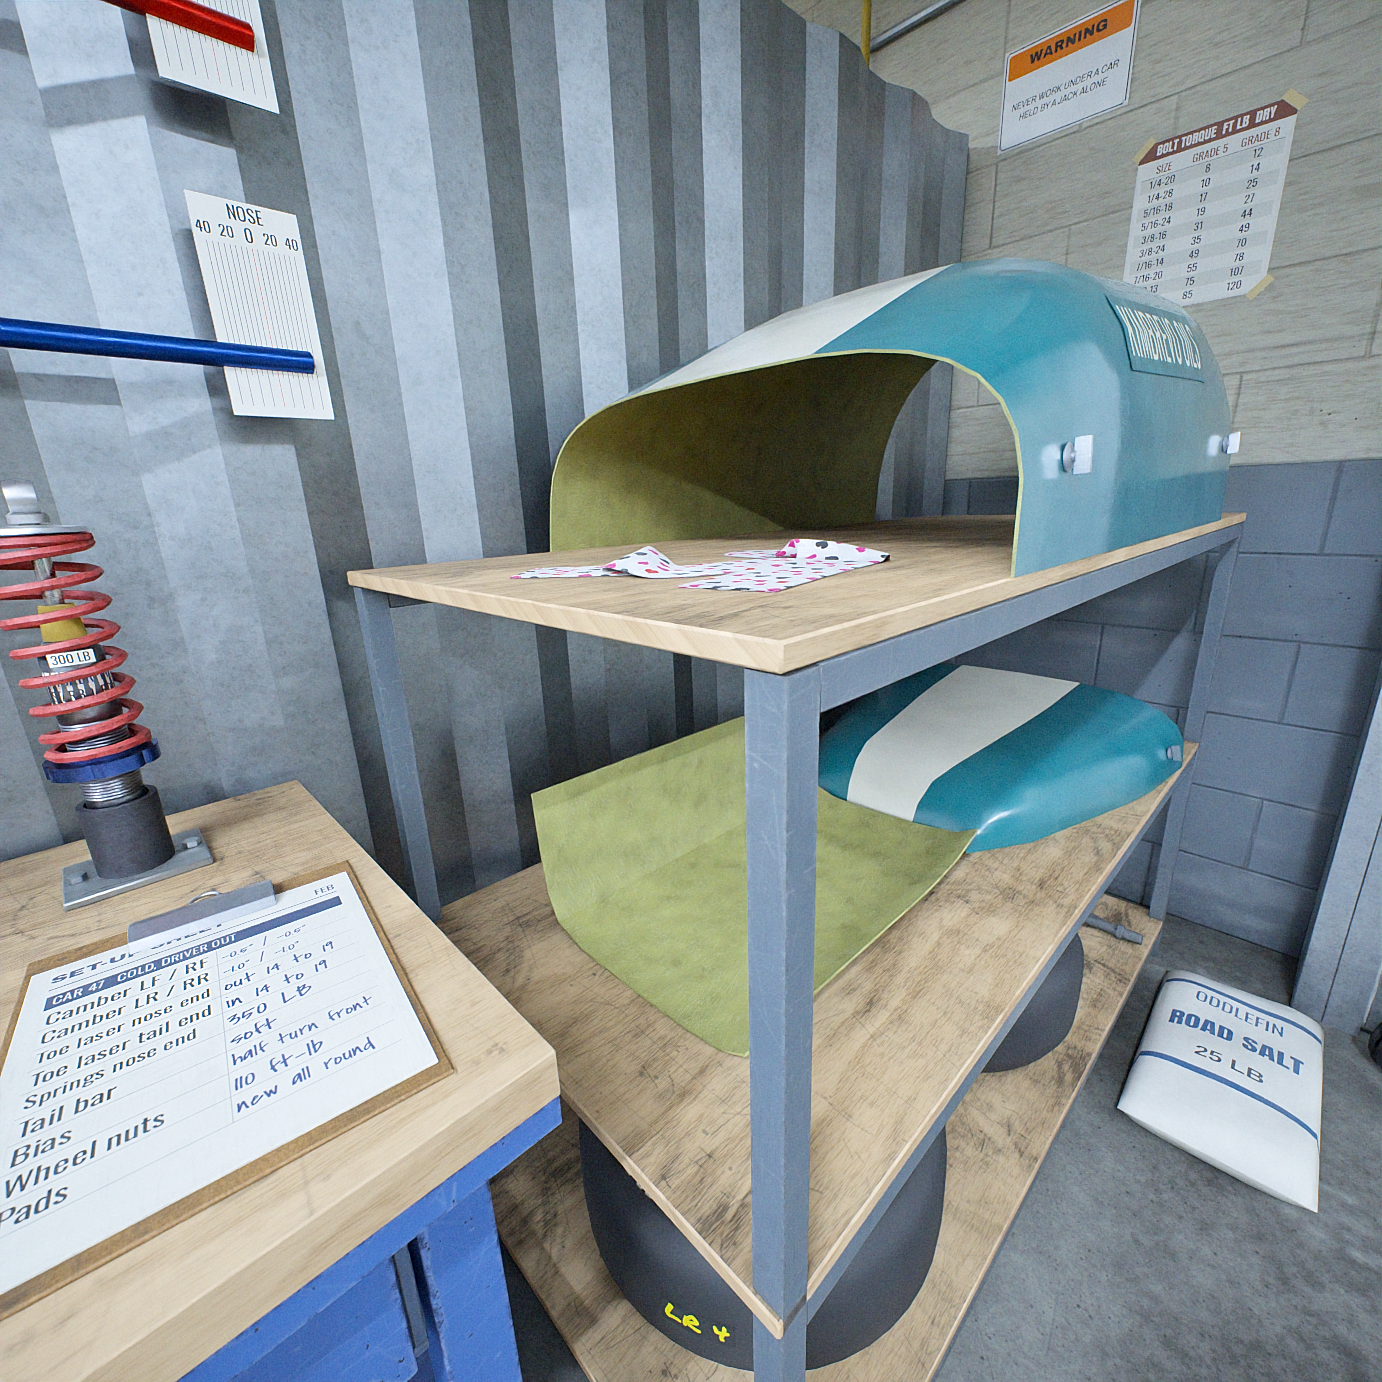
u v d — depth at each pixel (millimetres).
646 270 1095
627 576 644
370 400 863
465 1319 448
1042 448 536
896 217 1571
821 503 1480
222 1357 298
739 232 1225
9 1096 384
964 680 1572
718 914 947
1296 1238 1046
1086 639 1836
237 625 790
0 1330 276
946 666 1691
